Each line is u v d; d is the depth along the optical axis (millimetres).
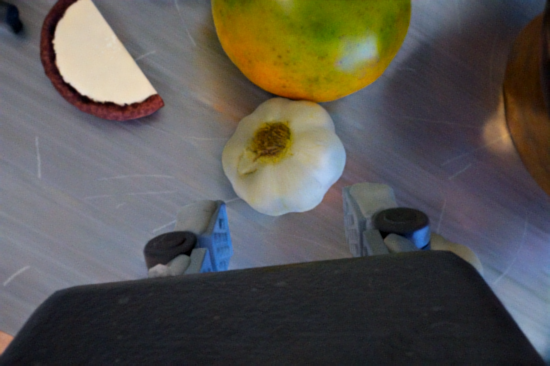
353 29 174
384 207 121
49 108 200
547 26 204
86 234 196
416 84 247
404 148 239
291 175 182
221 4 186
